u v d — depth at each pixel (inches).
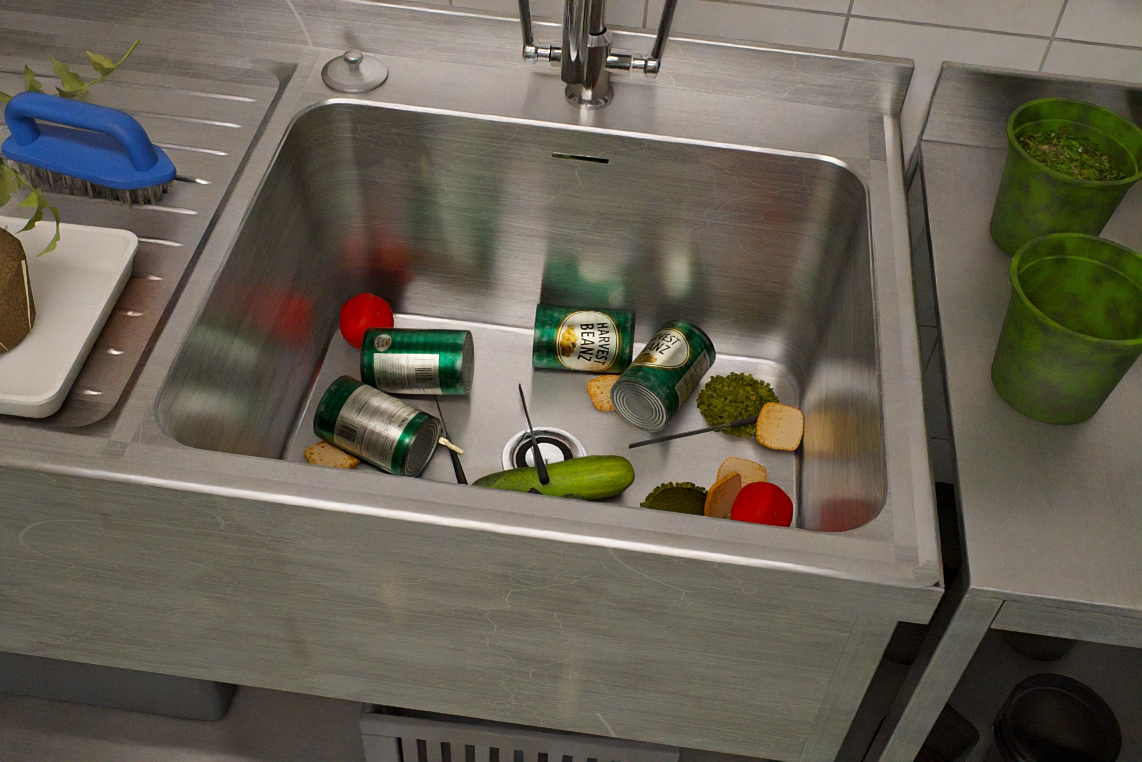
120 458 35.99
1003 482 38.36
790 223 50.33
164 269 41.91
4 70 49.15
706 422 53.03
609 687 41.15
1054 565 36.30
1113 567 36.37
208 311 41.00
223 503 35.70
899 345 41.00
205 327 40.88
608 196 50.49
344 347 54.89
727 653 38.69
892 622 37.42
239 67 50.30
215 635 41.88
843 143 48.59
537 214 51.57
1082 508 37.82
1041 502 37.90
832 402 46.81
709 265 52.35
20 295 37.76
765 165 48.53
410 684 42.70
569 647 39.60
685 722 42.25
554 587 37.18
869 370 41.33
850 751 60.86
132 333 39.79
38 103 42.34
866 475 39.38
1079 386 38.37
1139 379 41.78
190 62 50.36
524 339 55.85
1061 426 40.10
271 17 50.35
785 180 48.90
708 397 53.68
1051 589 35.71
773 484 48.10
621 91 50.20
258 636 41.57
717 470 51.25
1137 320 39.43
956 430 39.73
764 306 53.57
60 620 42.46
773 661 38.70
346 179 51.39
